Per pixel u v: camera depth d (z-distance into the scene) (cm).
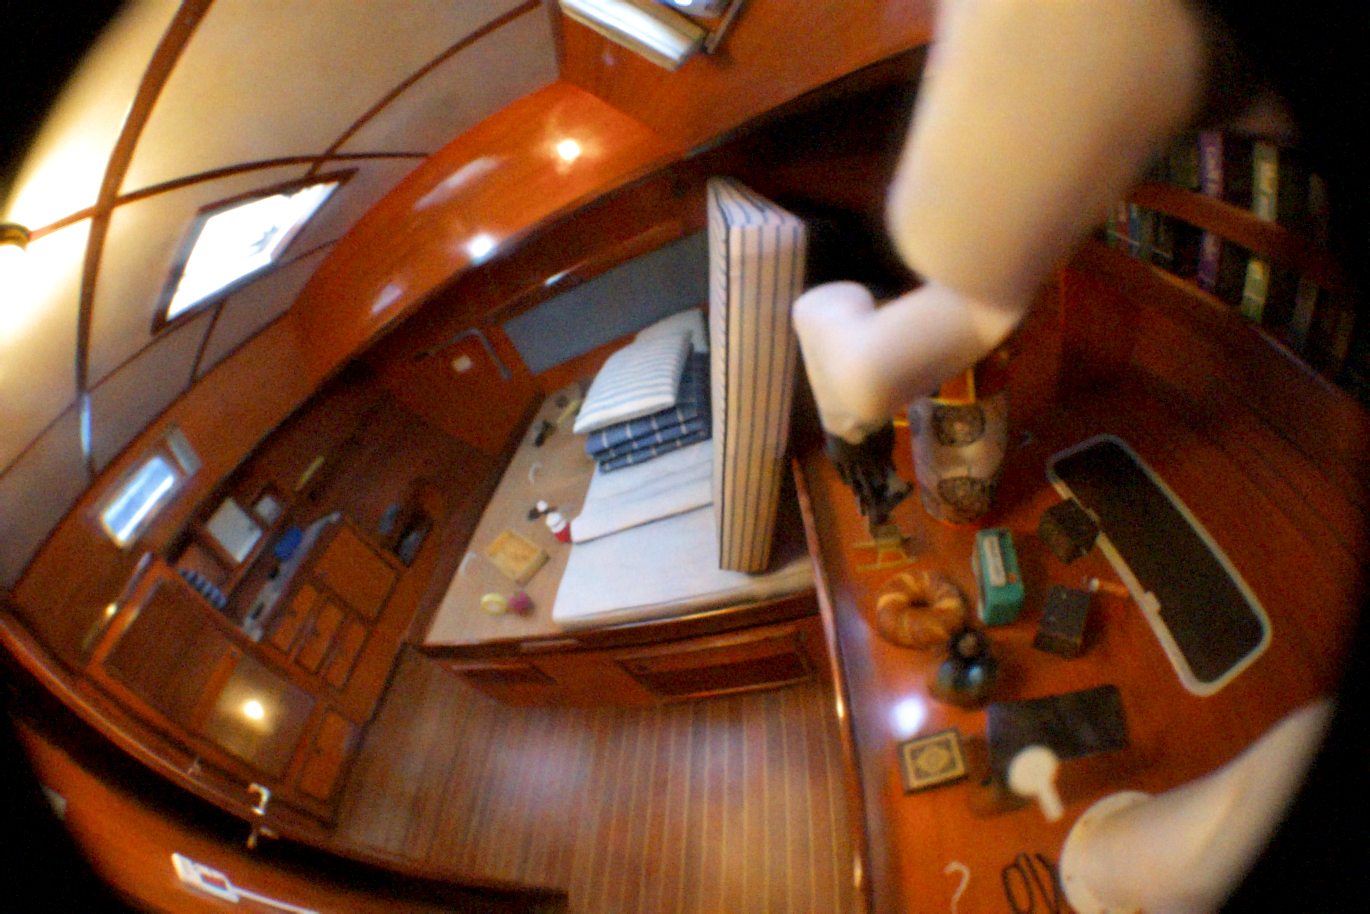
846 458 42.5
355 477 251.7
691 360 162.8
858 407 28.6
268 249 101.6
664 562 108.8
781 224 48.8
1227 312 17.2
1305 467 15.8
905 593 45.0
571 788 121.2
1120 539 35.7
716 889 81.3
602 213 210.5
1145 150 6.0
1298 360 10.0
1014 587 35.8
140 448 95.9
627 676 123.6
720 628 100.7
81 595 62.5
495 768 136.0
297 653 148.9
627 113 114.0
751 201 64.6
